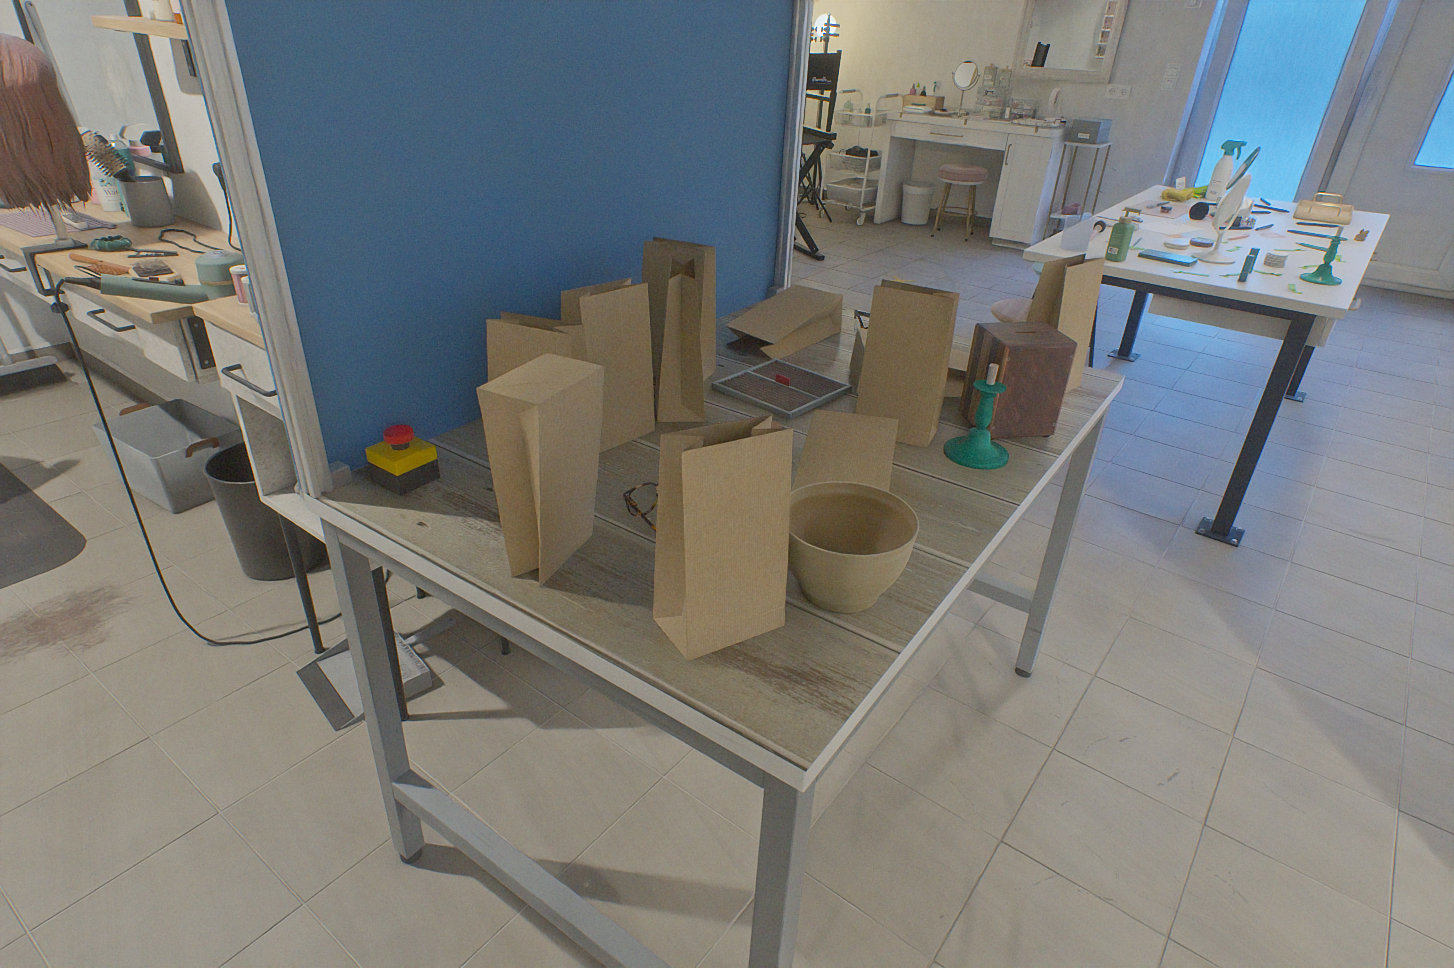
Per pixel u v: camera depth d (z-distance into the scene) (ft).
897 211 21.289
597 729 6.054
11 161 6.231
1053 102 18.250
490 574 3.375
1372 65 16.131
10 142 6.172
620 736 6.005
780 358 5.572
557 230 4.653
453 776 5.647
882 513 3.404
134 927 4.695
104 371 11.008
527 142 4.301
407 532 3.614
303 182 3.443
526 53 4.131
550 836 5.272
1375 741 6.274
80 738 5.829
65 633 6.737
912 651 3.187
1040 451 4.526
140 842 5.149
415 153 3.809
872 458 3.906
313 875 4.992
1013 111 19.612
